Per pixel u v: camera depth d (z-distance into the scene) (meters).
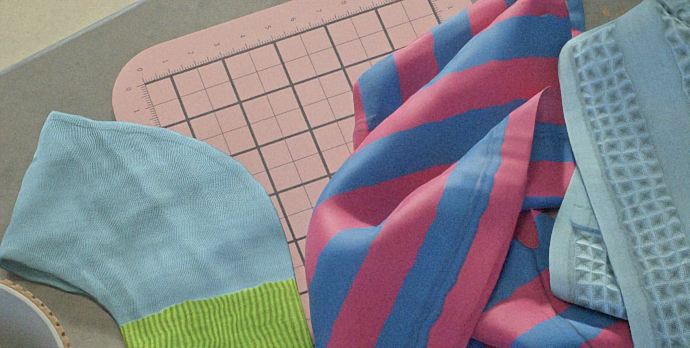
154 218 0.920
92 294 0.907
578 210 0.904
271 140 0.943
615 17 0.973
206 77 0.960
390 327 0.878
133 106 0.954
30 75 0.967
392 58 0.947
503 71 0.933
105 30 0.978
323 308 0.879
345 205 0.905
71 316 0.907
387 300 0.879
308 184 0.931
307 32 0.971
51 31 2.056
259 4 0.983
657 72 0.921
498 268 0.886
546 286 0.892
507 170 0.902
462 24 0.957
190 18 0.980
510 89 0.932
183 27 0.978
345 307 0.875
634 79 0.924
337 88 0.955
